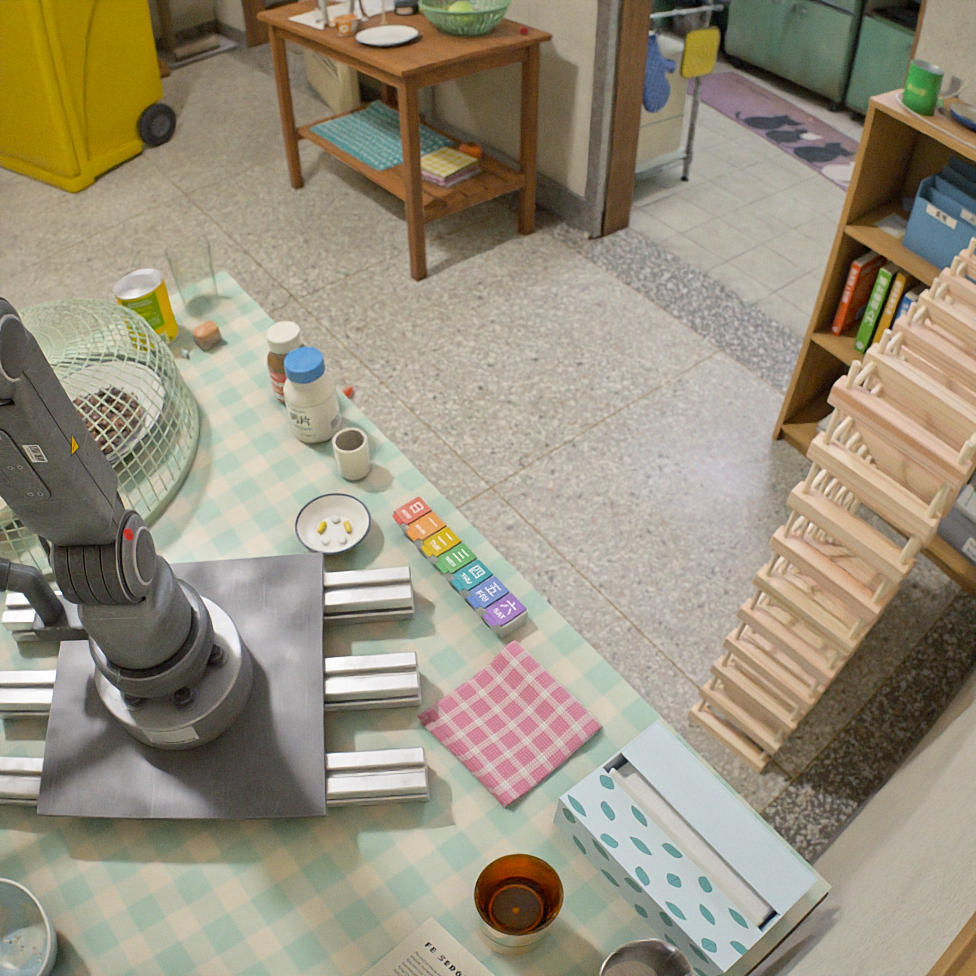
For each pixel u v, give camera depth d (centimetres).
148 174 306.2
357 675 76.2
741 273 251.6
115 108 296.2
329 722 76.6
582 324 233.1
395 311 237.8
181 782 67.3
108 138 301.5
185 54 393.3
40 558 89.0
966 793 57.3
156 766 68.2
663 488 193.3
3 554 82.8
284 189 289.4
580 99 232.0
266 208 280.5
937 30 133.1
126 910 63.2
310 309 239.5
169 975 59.5
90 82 278.5
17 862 65.1
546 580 177.0
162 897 64.3
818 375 195.3
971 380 91.0
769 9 337.2
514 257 255.5
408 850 68.3
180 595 64.2
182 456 96.7
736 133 323.8
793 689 124.6
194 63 398.0
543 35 208.4
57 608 67.6
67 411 46.4
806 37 328.7
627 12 202.7
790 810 141.1
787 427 198.0
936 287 98.1
